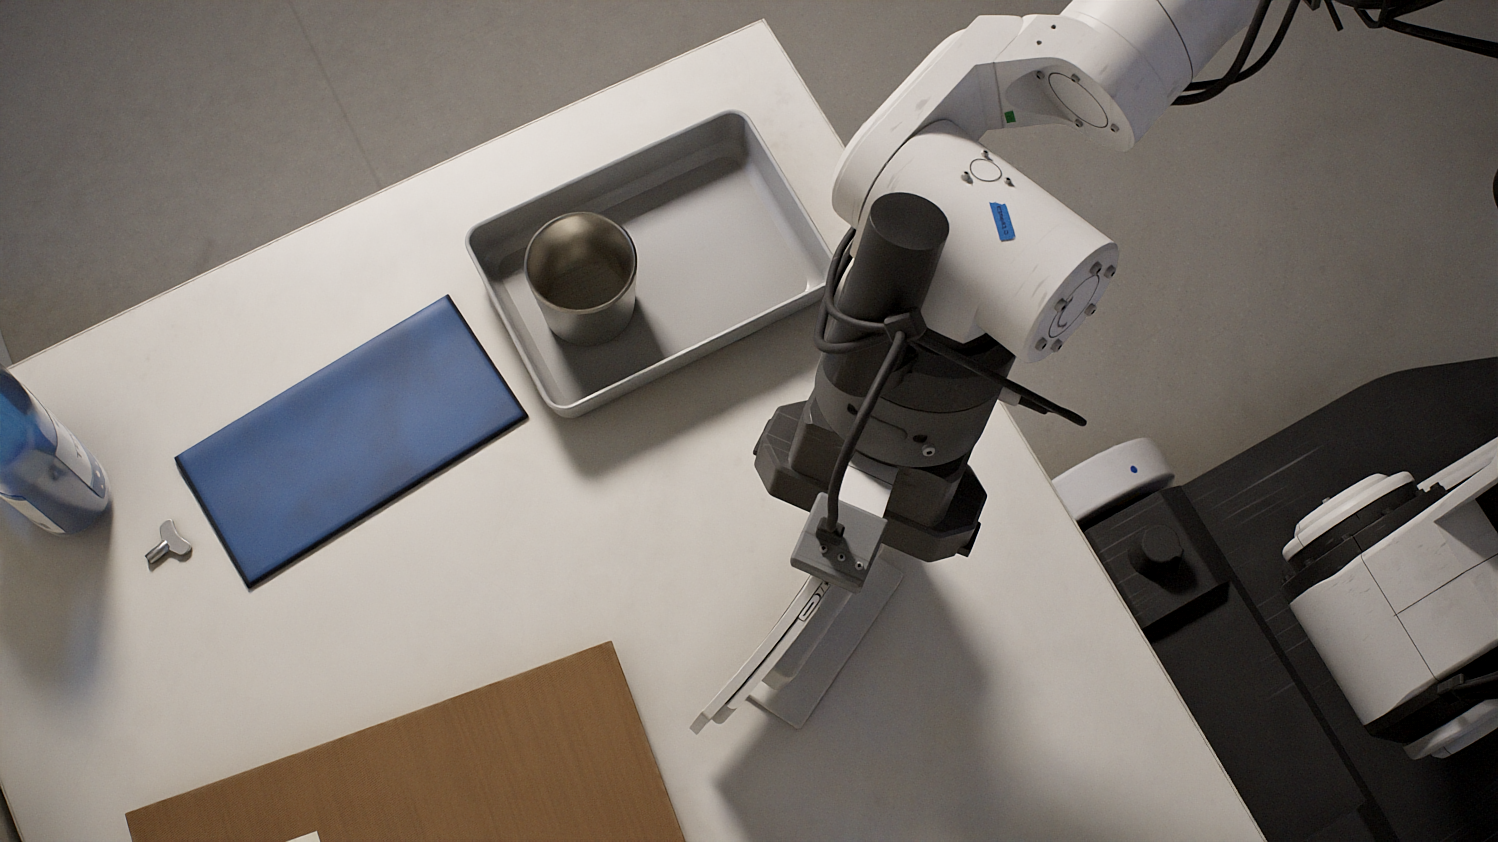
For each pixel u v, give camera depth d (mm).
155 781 981
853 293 733
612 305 1021
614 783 968
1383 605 1157
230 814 957
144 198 1951
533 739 976
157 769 983
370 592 1023
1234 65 757
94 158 1969
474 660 1010
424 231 1108
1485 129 2009
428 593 1023
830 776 988
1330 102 2017
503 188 1119
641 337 1080
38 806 973
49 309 1900
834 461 867
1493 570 1121
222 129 1984
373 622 1017
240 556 1027
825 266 1078
